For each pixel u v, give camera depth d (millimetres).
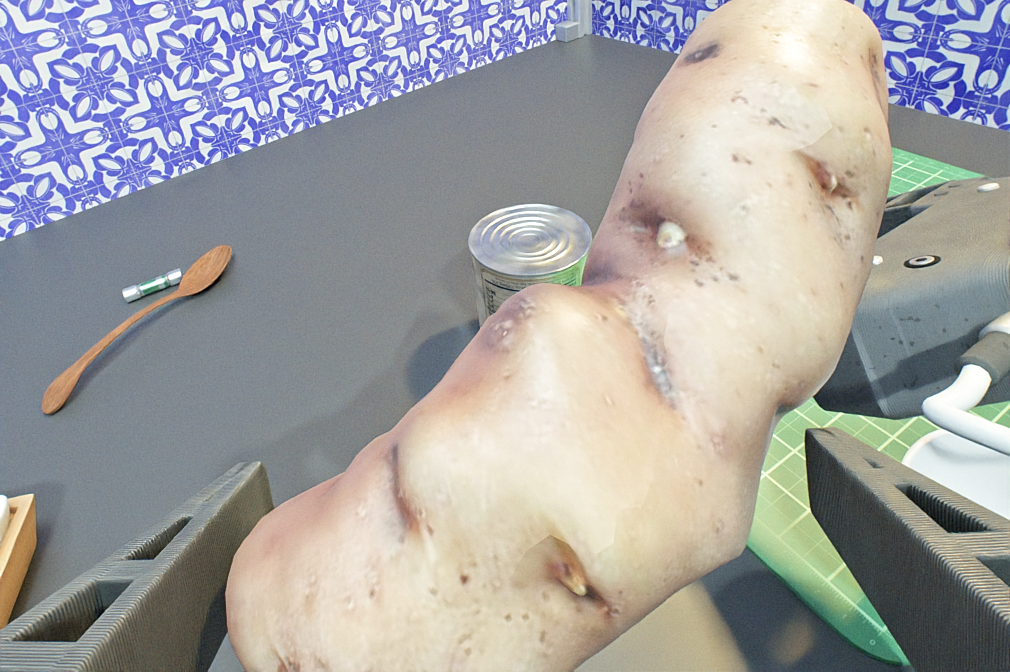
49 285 593
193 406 434
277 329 494
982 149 580
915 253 168
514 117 784
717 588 290
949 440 273
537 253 390
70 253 641
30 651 57
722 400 70
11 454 417
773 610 278
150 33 690
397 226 601
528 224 419
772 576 291
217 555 78
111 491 381
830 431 79
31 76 642
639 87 814
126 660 60
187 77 731
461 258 543
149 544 74
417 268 539
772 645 267
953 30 608
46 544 356
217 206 686
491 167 678
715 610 282
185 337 500
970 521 59
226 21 731
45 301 571
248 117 792
